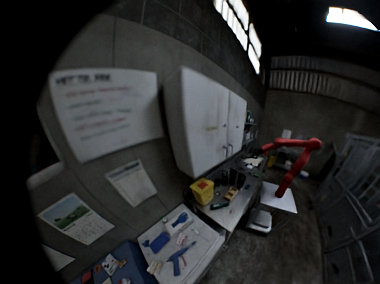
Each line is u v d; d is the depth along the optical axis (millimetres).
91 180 166
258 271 684
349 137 812
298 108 1995
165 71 292
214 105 452
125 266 188
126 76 162
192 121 376
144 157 402
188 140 397
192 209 993
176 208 723
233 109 637
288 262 711
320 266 502
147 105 310
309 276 454
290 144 593
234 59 644
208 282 573
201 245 476
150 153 429
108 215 239
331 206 966
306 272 515
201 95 352
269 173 2836
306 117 1967
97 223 173
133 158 346
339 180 959
